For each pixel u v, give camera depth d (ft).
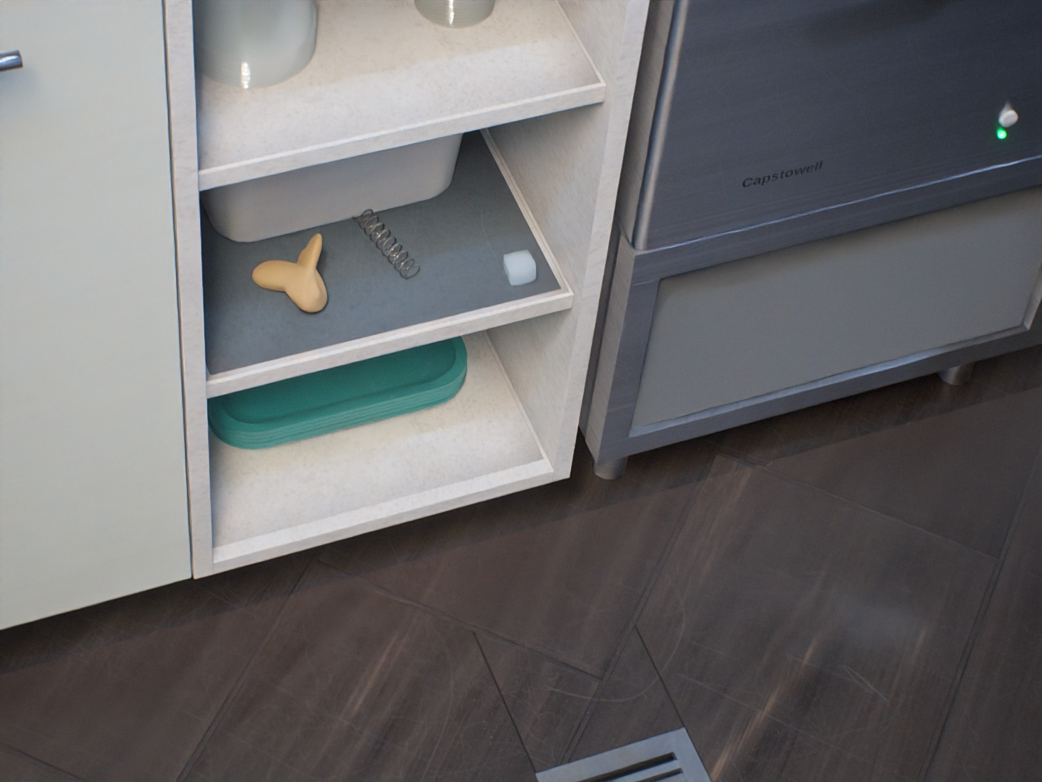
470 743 6.940
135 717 6.901
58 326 5.744
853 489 7.659
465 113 5.780
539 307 6.510
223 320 6.357
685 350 6.998
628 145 6.295
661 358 6.982
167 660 7.033
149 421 6.174
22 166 5.276
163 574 6.753
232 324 6.351
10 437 6.006
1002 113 6.599
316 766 6.848
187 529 6.624
